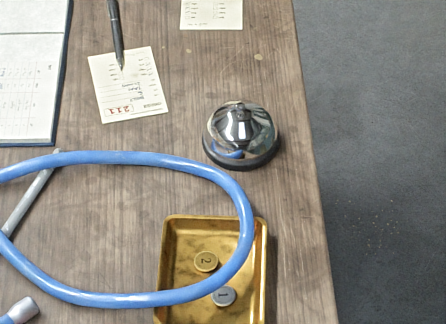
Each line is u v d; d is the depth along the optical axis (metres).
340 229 2.309
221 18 1.367
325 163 2.425
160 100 1.279
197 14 1.373
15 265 1.117
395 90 2.563
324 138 2.472
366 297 2.200
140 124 1.258
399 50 2.648
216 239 1.151
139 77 1.304
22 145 1.238
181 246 1.146
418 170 2.408
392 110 2.523
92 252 1.145
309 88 2.572
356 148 2.451
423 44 2.659
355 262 2.255
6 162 1.225
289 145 1.234
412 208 2.341
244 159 1.197
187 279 1.119
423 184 2.382
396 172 2.405
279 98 1.281
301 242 1.148
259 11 1.377
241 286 1.113
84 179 1.208
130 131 1.252
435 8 2.741
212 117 1.211
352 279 2.228
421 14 2.728
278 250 1.142
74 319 1.093
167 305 1.072
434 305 2.185
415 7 2.744
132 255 1.141
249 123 1.192
